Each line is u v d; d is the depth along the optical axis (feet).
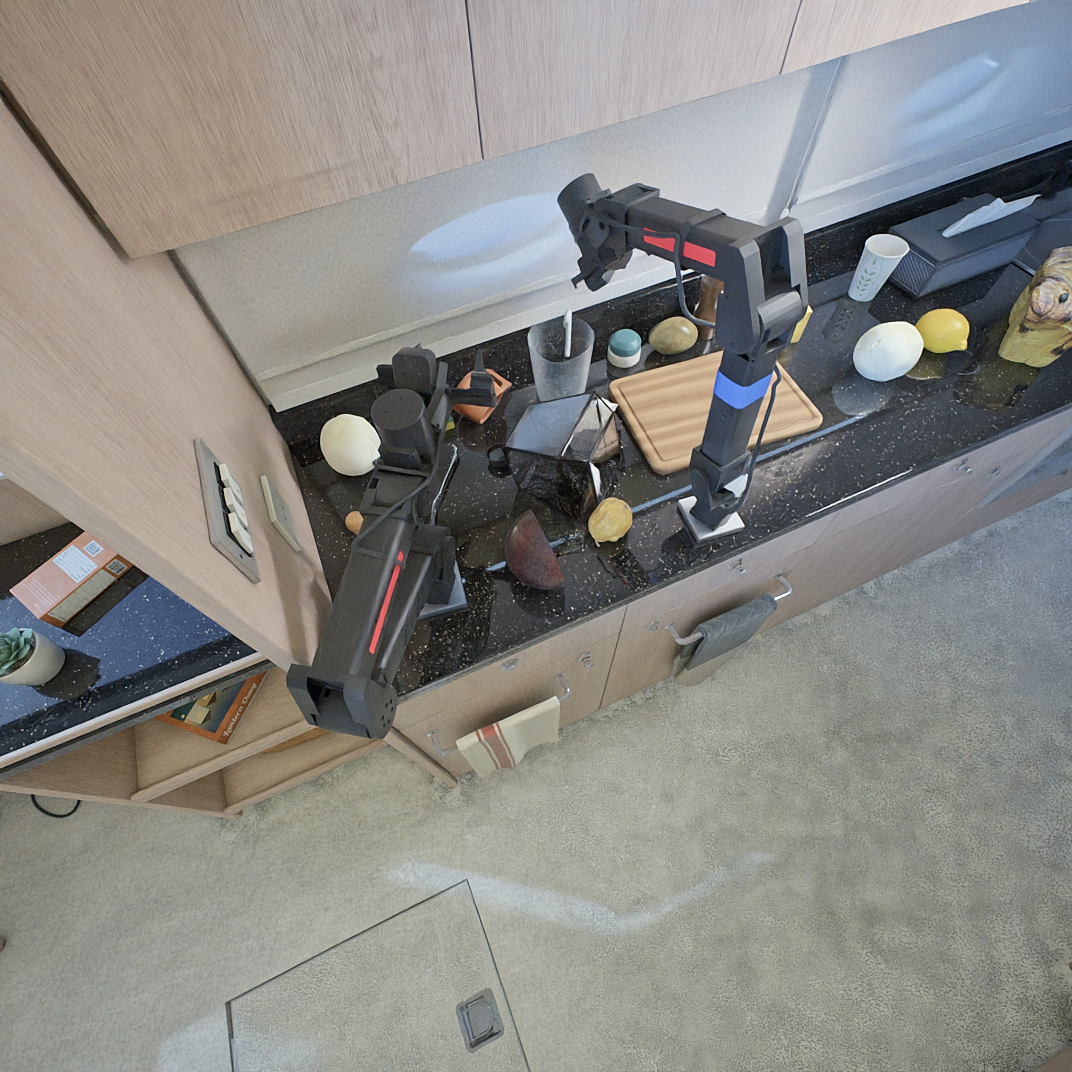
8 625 3.152
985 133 3.920
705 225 2.040
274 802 5.199
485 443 3.471
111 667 2.984
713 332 3.800
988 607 5.778
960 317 3.475
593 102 2.056
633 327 3.948
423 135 1.914
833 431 3.364
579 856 4.834
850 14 2.198
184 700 2.907
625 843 4.865
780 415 3.376
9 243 1.208
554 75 1.934
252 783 5.027
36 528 3.467
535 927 4.590
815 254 4.151
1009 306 3.832
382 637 2.035
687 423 3.385
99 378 1.354
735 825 4.884
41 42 1.415
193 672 2.943
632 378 3.607
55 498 1.064
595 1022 4.265
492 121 1.967
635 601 3.152
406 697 2.747
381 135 1.863
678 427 3.373
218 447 2.080
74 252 1.521
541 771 5.209
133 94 1.553
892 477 3.168
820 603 5.666
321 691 2.036
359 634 1.899
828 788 4.985
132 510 1.247
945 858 4.675
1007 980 4.268
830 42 2.253
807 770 5.076
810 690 5.448
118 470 1.259
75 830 5.181
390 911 4.706
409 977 4.471
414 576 2.410
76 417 1.176
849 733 5.224
